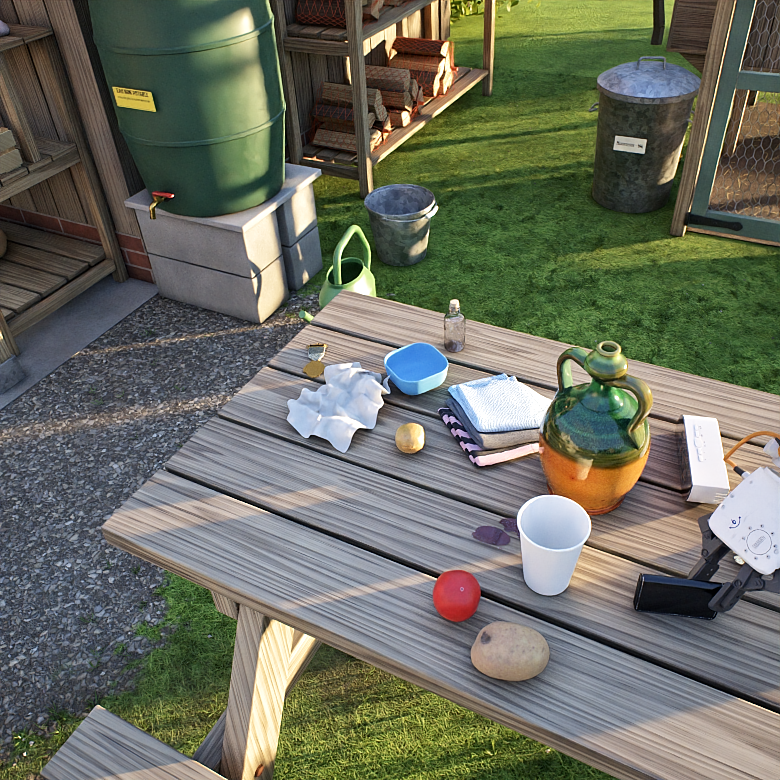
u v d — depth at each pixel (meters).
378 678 1.704
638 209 3.340
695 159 2.960
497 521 1.079
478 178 3.721
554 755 1.553
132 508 1.134
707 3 3.511
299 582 1.015
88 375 2.638
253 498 1.138
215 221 2.584
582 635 0.947
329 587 1.006
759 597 0.961
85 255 3.026
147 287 3.070
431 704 1.650
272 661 1.142
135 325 2.866
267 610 1.006
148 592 1.917
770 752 0.813
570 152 3.908
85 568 1.986
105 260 3.035
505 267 3.053
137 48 2.219
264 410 1.294
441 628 0.950
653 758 0.814
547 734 0.850
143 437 2.373
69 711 1.681
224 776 1.174
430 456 1.187
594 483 1.008
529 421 1.195
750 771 0.799
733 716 0.845
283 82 3.433
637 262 3.033
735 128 3.658
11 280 2.902
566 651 0.917
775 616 0.939
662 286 2.888
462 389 1.269
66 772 1.131
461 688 0.887
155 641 1.807
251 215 2.602
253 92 2.392
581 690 0.877
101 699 1.699
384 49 4.214
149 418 2.442
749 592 0.967
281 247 2.814
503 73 4.948
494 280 2.983
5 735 1.645
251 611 1.086
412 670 0.912
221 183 2.511
